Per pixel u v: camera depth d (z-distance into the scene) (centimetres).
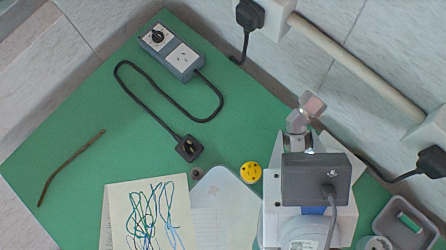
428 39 31.6
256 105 64.8
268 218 36.9
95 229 59.7
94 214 60.4
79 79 74.2
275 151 48.7
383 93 41.0
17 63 57.2
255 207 59.4
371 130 54.3
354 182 57.7
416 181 55.6
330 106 58.8
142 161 62.7
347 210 36.2
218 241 58.0
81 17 62.0
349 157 58.7
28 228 100.8
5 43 57.2
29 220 98.0
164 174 61.9
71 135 64.7
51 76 66.4
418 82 37.4
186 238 58.3
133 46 69.3
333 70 49.2
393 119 47.1
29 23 58.1
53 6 58.9
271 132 63.3
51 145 64.3
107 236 59.1
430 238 55.7
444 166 36.7
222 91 65.8
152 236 58.4
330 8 39.1
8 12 54.4
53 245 125.5
